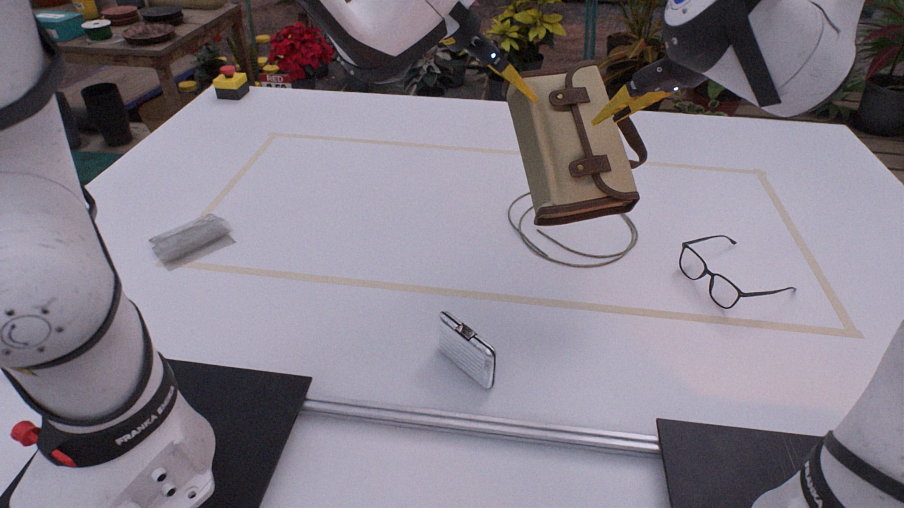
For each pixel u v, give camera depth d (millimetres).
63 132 439
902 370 425
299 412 715
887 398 426
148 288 907
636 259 976
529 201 1123
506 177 1197
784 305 885
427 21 616
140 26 1878
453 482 645
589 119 840
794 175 1215
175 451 569
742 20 435
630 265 963
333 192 1145
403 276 936
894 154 1879
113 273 442
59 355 385
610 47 2109
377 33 601
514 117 899
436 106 1491
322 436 692
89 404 485
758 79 482
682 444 656
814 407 729
